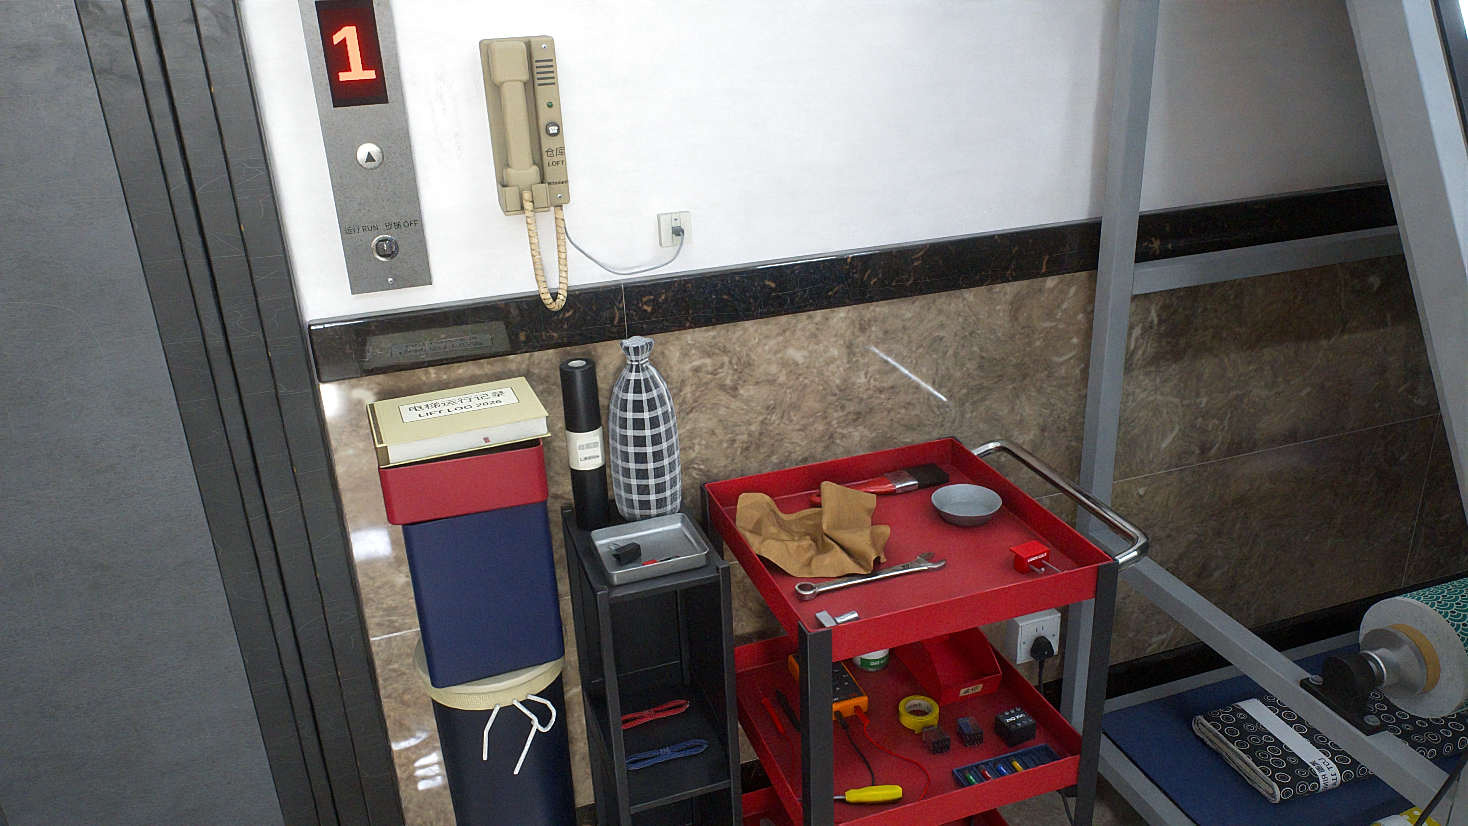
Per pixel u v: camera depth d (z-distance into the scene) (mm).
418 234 1396
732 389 1629
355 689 1573
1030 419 1829
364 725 1598
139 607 1735
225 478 1435
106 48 1227
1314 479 2100
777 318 1612
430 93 1370
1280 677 1483
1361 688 1369
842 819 1450
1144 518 1992
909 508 1618
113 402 1617
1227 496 2041
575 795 1797
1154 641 2114
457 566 1331
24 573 1661
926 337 1707
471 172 1420
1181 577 2076
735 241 1570
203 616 1774
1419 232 1178
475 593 1352
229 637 1801
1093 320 1752
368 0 1284
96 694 1762
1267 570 2147
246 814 1924
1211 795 1825
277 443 1435
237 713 1852
